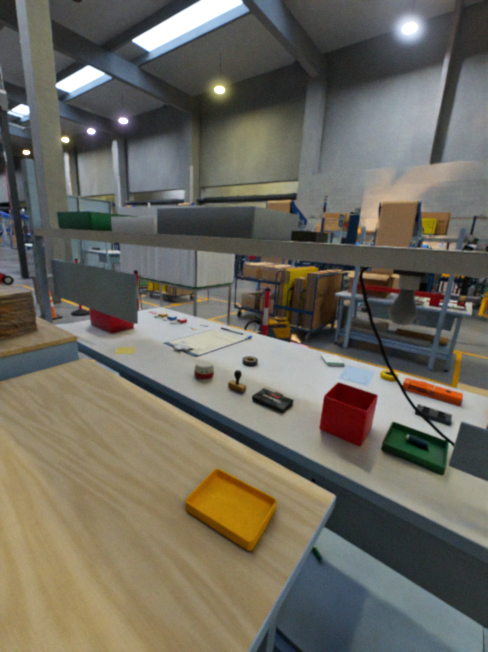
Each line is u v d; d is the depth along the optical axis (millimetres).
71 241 7932
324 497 584
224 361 1199
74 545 471
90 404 853
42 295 1400
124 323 1499
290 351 1346
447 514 561
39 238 1344
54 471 612
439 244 13435
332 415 763
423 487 622
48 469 616
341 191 15562
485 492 617
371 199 14776
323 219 7139
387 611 1000
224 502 558
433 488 621
